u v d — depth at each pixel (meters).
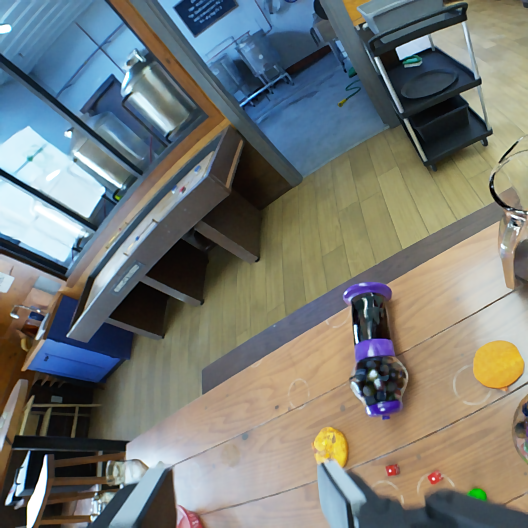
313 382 0.484
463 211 1.602
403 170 1.875
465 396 0.442
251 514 0.335
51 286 0.832
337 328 0.538
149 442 0.411
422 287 0.558
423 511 0.062
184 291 1.441
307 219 1.816
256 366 0.515
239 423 0.445
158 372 1.347
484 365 0.448
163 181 1.272
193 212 1.106
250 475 0.382
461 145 1.667
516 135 1.872
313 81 3.431
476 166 1.772
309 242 1.697
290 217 1.871
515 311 0.506
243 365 0.834
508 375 0.435
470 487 0.365
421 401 0.446
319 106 2.823
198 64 0.993
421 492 0.366
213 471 0.382
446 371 0.468
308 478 0.383
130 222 1.190
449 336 0.500
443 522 0.056
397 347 0.502
